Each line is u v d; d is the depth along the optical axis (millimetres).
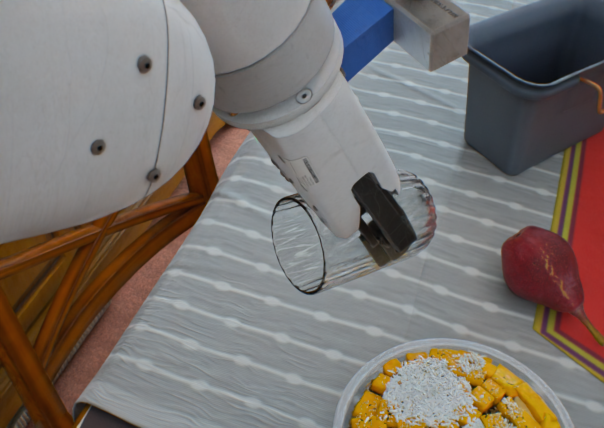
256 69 305
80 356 1560
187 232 1845
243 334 647
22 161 183
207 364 622
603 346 631
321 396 599
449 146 848
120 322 1630
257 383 609
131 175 213
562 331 645
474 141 832
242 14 281
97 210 215
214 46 291
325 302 674
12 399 1330
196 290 680
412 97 924
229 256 714
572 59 871
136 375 608
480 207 770
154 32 200
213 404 593
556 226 746
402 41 363
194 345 636
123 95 196
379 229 407
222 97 323
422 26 341
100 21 186
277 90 318
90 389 603
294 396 599
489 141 809
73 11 181
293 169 350
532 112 735
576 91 755
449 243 730
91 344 1584
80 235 886
